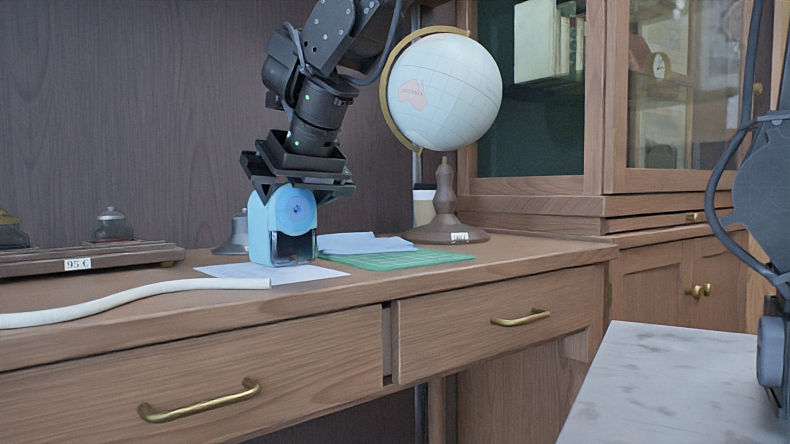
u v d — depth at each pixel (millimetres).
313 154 608
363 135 1092
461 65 853
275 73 603
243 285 519
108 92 796
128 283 564
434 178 1223
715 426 333
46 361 381
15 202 732
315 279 574
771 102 2280
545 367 1087
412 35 931
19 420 379
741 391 389
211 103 893
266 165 629
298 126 595
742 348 489
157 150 844
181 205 871
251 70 934
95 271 651
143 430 432
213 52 891
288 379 514
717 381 409
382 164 1127
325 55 543
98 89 787
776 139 343
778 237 346
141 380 429
